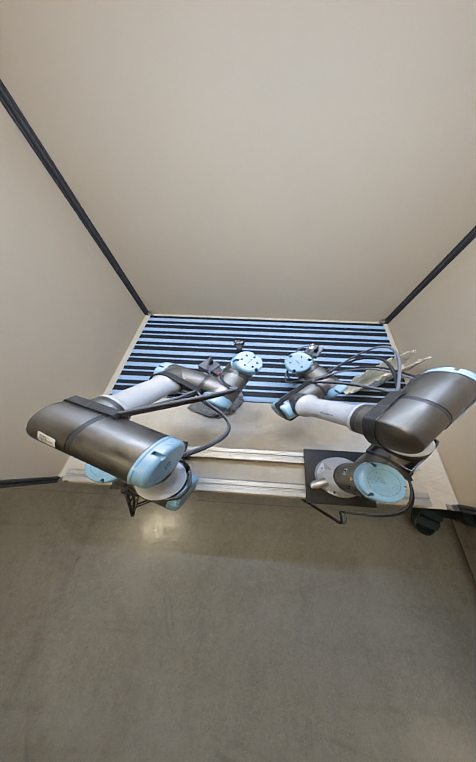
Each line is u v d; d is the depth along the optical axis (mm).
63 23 337
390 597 1045
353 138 435
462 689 891
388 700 877
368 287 783
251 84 380
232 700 880
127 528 1208
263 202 550
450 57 344
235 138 445
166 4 318
